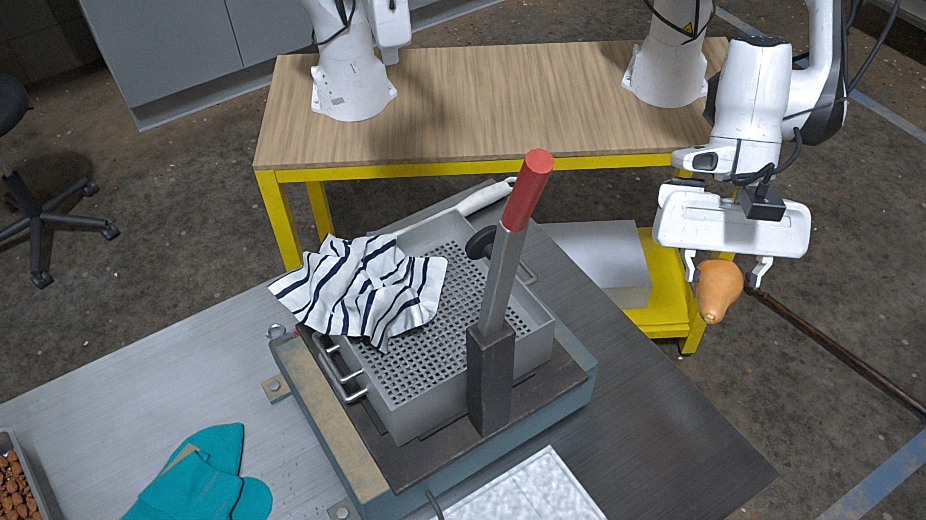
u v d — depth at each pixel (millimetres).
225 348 1178
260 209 2461
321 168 1437
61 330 2140
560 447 1052
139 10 2394
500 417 886
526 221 581
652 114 1499
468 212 1344
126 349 1180
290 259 1639
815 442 1855
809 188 2476
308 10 1335
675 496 999
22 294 2235
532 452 1048
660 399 1100
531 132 1468
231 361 1161
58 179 2586
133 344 1187
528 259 1292
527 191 534
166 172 2597
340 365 968
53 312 2186
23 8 2785
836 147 2615
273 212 1522
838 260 2260
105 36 2387
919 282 2195
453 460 887
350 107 1483
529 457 1043
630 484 1012
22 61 2909
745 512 1739
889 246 2294
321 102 1503
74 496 1015
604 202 2450
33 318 2172
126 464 1046
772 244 928
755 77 864
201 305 2193
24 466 993
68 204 2498
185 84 2662
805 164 2557
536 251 1304
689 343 1981
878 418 1896
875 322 2100
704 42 1672
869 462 1815
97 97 2909
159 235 2391
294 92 1574
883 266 2240
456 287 989
